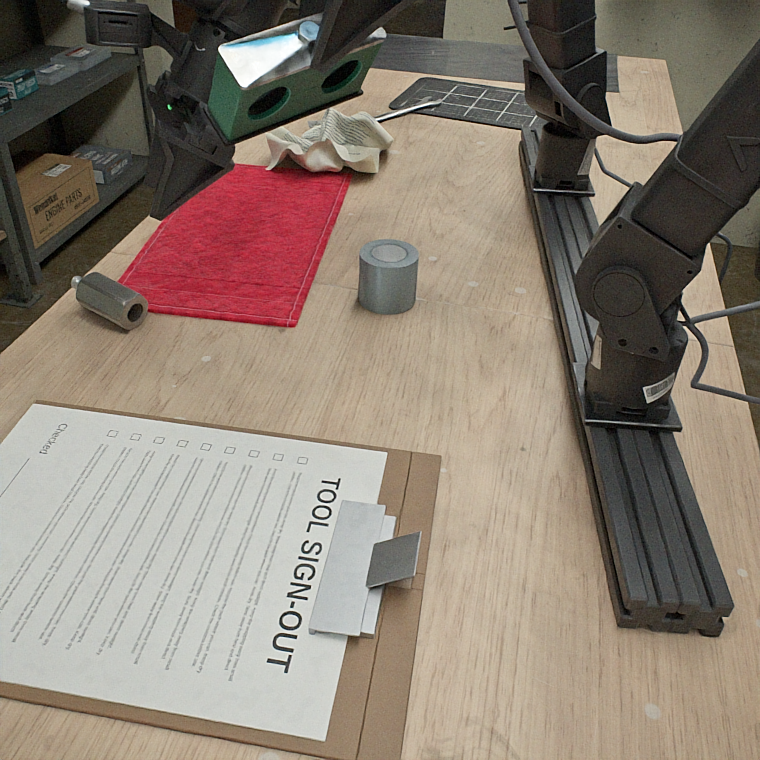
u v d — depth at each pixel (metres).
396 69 1.333
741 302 2.556
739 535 0.513
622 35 2.560
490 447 0.575
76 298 0.686
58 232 2.634
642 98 1.244
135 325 0.686
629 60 1.419
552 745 0.397
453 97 1.213
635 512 0.490
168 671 0.419
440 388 0.630
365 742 0.392
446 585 0.475
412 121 1.130
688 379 0.648
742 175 0.431
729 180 0.436
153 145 0.673
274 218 0.858
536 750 0.394
